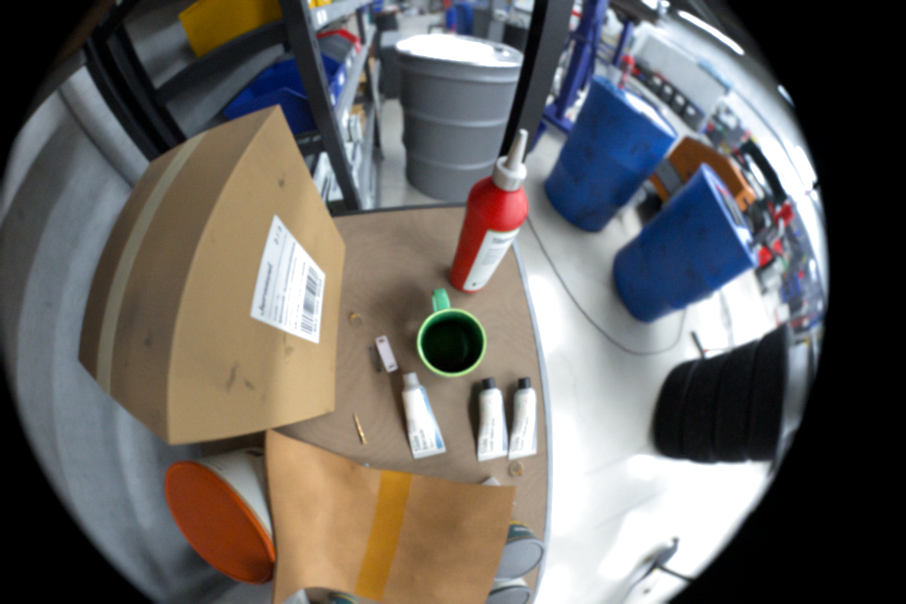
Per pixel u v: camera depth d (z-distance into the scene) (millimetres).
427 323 308
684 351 914
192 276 109
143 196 155
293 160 238
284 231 228
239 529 118
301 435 316
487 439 299
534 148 1621
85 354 76
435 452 303
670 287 754
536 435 302
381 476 276
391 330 390
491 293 410
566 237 1322
